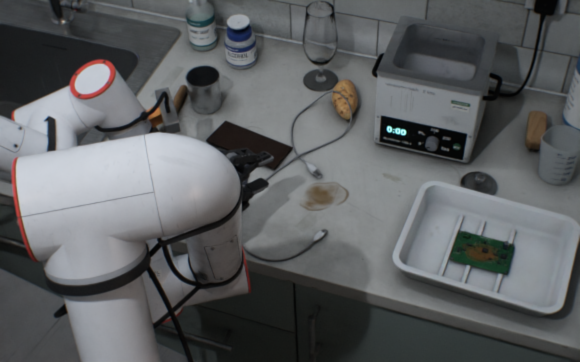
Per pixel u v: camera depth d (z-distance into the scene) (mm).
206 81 1744
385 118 1587
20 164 878
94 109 1331
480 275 1430
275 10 1843
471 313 1381
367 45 1826
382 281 1430
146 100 1765
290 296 1543
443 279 1375
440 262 1451
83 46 1926
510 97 1743
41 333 1437
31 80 2066
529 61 1713
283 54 1859
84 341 946
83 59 1955
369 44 1822
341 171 1610
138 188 870
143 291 963
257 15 1871
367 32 1801
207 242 1039
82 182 865
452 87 1480
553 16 1621
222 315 1677
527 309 1355
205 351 1813
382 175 1600
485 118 1701
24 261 1800
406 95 1531
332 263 1459
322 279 1436
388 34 1786
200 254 1094
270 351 1716
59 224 862
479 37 1575
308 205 1551
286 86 1785
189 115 1730
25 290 1500
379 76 1520
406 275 1425
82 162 876
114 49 1899
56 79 2032
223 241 1046
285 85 1787
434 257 1458
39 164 876
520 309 1365
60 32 1931
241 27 1757
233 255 1127
